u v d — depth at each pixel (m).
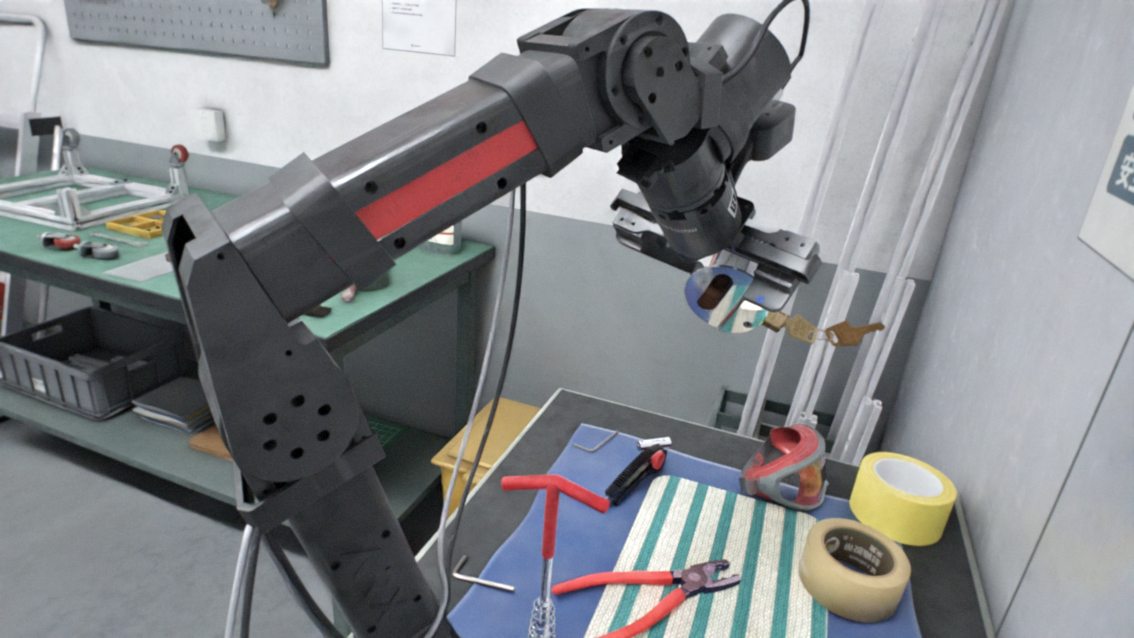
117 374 1.994
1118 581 0.499
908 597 0.727
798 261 0.454
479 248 1.765
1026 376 0.777
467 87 0.343
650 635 0.651
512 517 0.801
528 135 0.334
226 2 1.836
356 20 1.732
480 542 0.758
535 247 1.761
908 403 1.386
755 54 0.401
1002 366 0.867
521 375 1.916
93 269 1.429
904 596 0.728
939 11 1.138
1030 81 1.013
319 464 0.314
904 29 1.301
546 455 0.923
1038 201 0.865
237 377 0.277
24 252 1.493
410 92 1.744
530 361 1.888
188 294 0.256
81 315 2.288
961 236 1.244
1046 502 0.653
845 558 0.763
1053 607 0.591
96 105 2.183
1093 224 0.682
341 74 1.802
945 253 1.348
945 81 1.305
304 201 0.282
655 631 0.656
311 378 0.296
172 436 1.933
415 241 0.319
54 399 2.012
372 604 0.386
